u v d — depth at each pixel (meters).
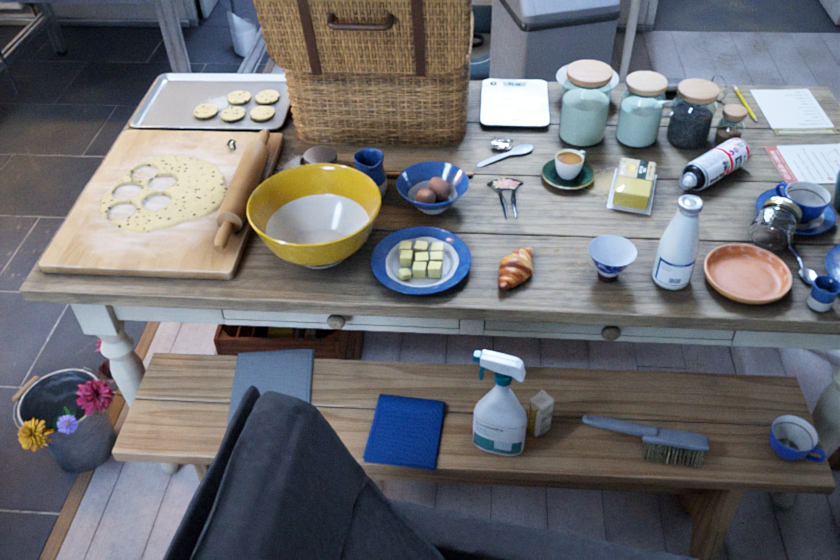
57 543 1.953
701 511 1.799
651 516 1.962
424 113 1.800
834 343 1.544
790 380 1.699
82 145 3.272
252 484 0.919
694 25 3.920
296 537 0.932
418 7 1.532
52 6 4.052
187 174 1.756
